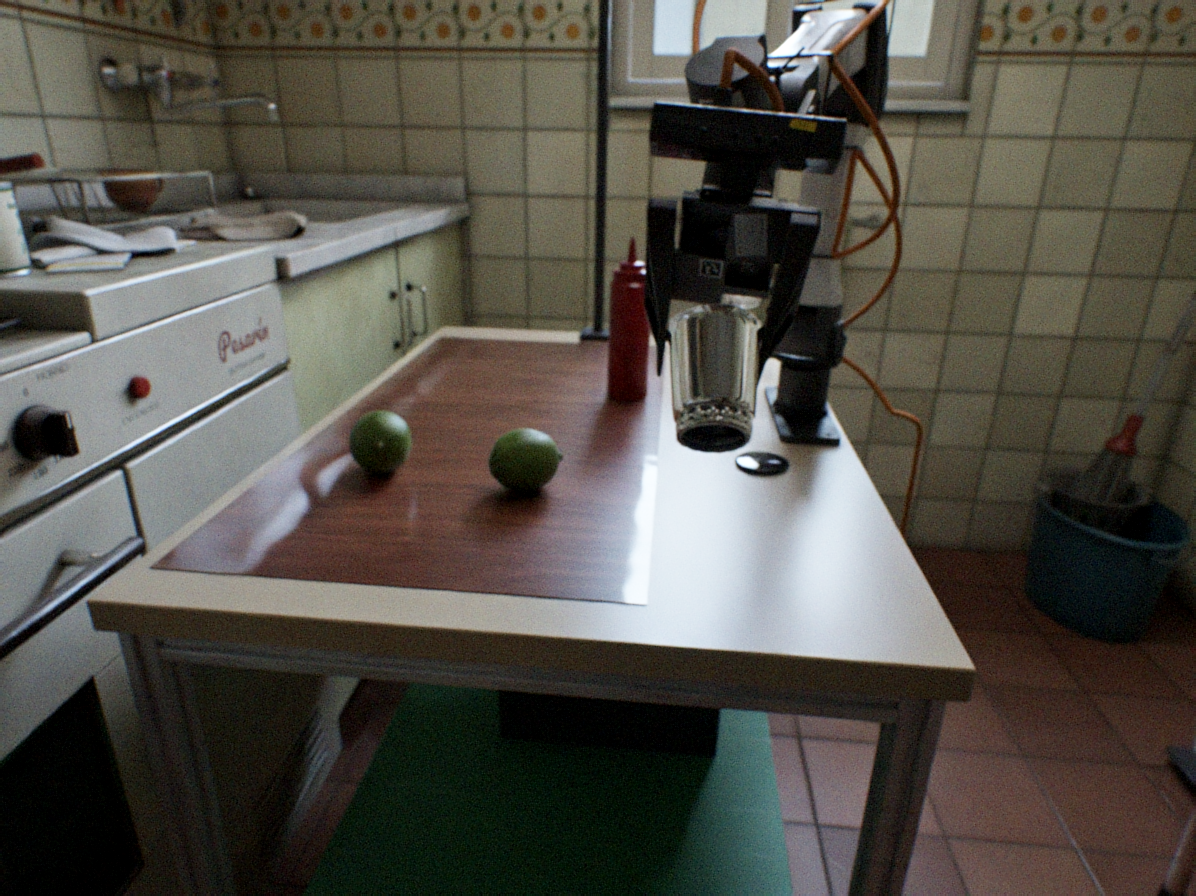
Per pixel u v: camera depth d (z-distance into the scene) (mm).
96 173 1473
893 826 588
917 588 605
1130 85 1675
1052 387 1928
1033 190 1769
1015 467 2013
